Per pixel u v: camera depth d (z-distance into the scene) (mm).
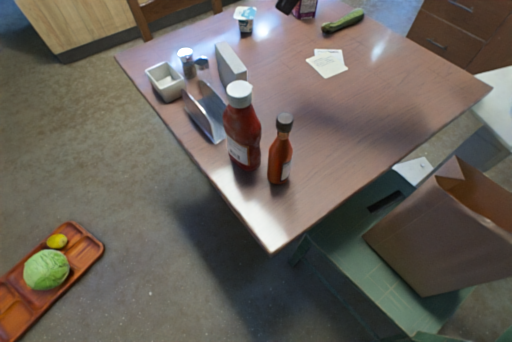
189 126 651
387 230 686
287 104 685
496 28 1426
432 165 1470
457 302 717
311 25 861
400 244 674
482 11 1436
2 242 1274
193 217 1330
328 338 1063
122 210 1352
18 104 1737
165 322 1097
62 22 1746
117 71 1893
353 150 610
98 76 1868
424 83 719
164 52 798
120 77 1861
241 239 1271
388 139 625
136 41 2069
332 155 604
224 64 628
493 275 513
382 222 690
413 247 641
